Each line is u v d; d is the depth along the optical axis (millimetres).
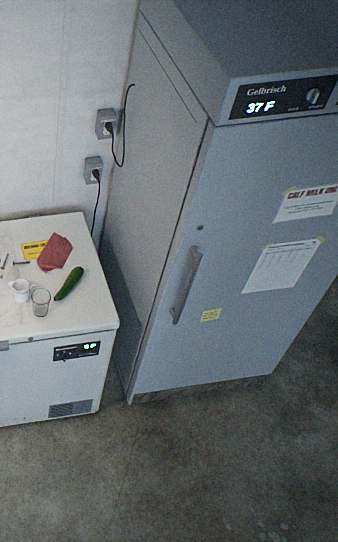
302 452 2772
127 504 2639
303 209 1864
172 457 2775
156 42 1880
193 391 2799
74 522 2595
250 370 2717
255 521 2575
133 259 2429
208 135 1595
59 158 2540
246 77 1441
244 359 2621
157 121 1960
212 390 2823
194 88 1645
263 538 2528
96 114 2390
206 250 1957
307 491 2653
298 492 2651
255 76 1443
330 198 1842
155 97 1950
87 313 2296
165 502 2640
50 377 2537
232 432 2848
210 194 1747
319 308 3318
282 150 1650
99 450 2809
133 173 2285
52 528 2581
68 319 2280
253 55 1503
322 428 2848
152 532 2558
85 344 2356
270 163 1683
